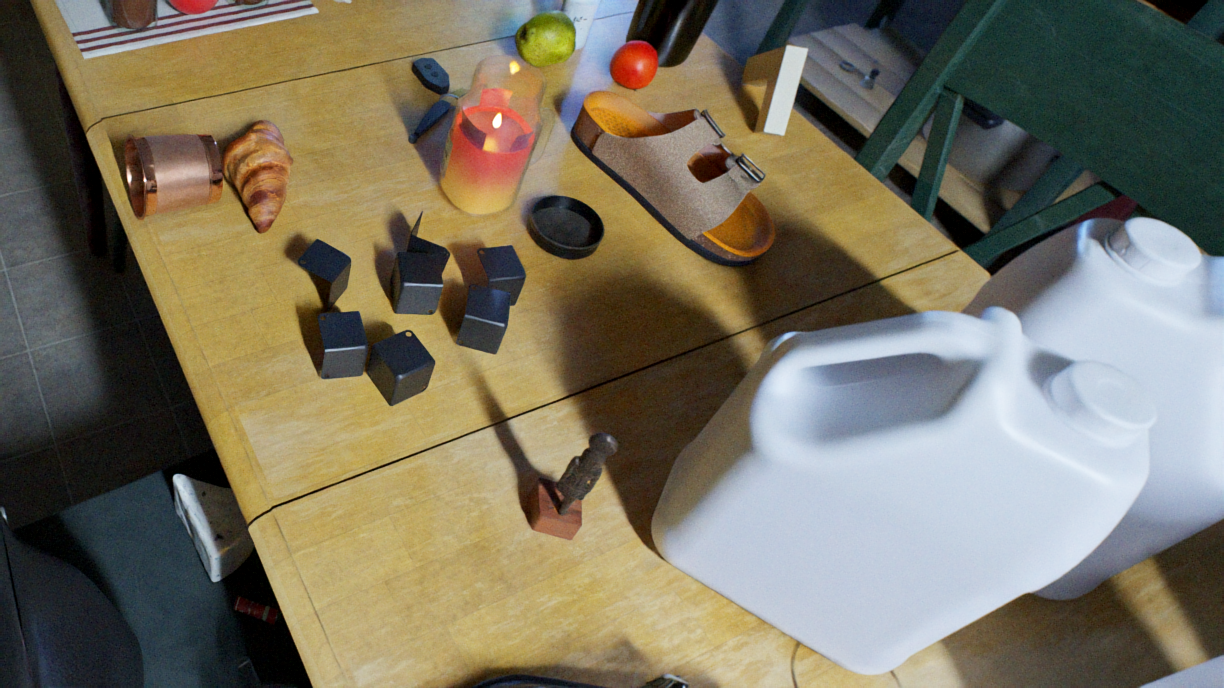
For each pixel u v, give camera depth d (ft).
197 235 2.726
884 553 1.685
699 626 2.051
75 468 4.993
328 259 2.522
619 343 2.590
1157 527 1.842
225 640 2.927
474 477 2.256
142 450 5.104
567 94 3.380
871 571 1.732
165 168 2.591
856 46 7.933
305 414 2.336
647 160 2.897
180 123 3.068
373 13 3.632
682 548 2.023
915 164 6.864
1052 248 1.852
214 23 3.476
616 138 2.981
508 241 2.828
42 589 2.263
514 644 1.986
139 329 5.670
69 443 5.093
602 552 2.152
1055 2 2.773
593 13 3.473
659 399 2.470
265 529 2.136
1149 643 2.121
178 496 3.071
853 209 3.083
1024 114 2.910
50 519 3.149
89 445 5.095
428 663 1.943
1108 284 1.699
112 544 3.109
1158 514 1.825
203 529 2.934
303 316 2.553
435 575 2.076
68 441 5.101
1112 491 1.406
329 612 1.997
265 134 2.844
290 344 2.483
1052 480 1.437
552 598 2.064
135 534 3.140
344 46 3.459
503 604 2.045
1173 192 2.640
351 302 2.604
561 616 2.038
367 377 2.432
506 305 2.467
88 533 3.128
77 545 3.096
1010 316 1.531
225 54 3.356
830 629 1.901
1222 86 2.514
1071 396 1.441
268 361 2.438
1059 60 2.803
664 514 2.074
